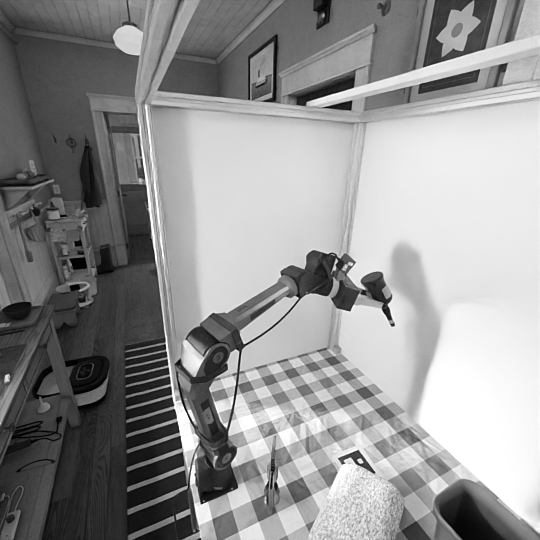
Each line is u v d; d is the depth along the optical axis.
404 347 0.924
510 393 0.663
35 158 3.328
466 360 0.746
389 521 0.630
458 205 0.714
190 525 1.310
